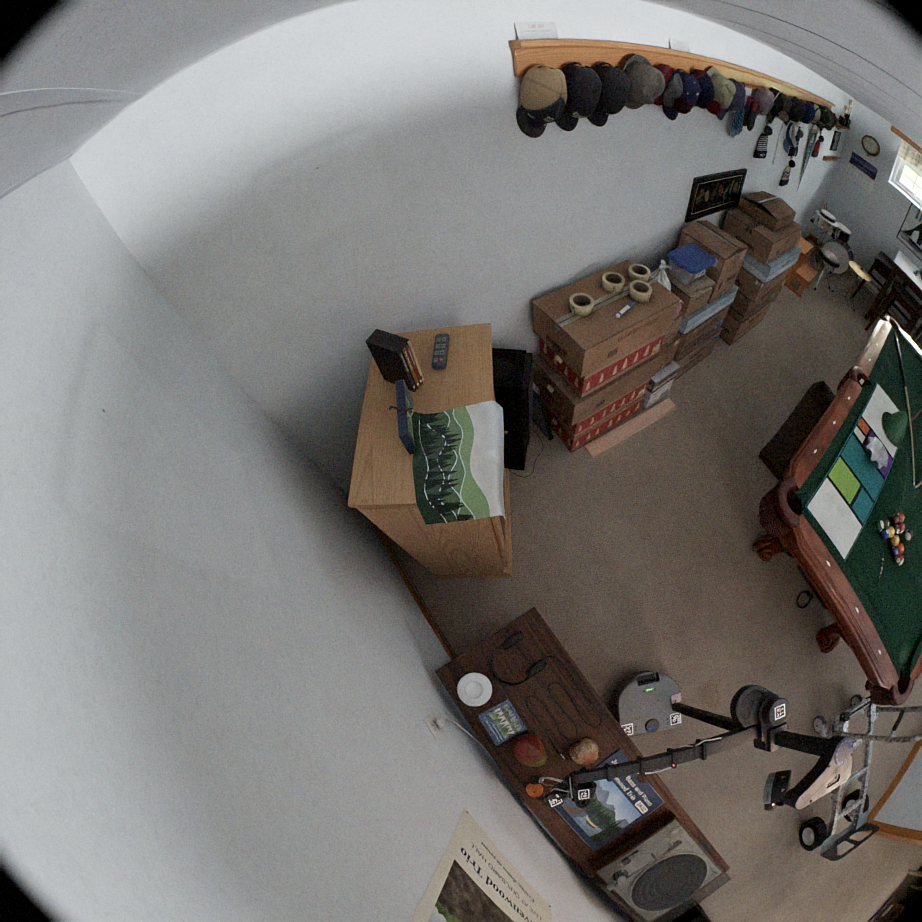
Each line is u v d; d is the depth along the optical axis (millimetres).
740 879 943
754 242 1807
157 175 537
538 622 1316
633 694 1590
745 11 258
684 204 1690
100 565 283
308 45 487
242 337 1063
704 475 2187
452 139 922
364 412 1213
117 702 205
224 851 180
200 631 402
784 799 436
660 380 2188
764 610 1761
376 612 1247
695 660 1731
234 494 748
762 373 2451
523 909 451
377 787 510
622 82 812
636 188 1444
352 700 679
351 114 716
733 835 1153
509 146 1027
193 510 552
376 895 275
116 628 261
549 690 1199
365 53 577
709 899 927
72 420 317
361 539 1731
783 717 694
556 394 1968
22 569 165
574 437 2199
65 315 336
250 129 603
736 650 1702
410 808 535
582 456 2360
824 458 1306
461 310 1540
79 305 380
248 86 503
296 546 938
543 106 843
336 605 952
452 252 1287
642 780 989
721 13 392
